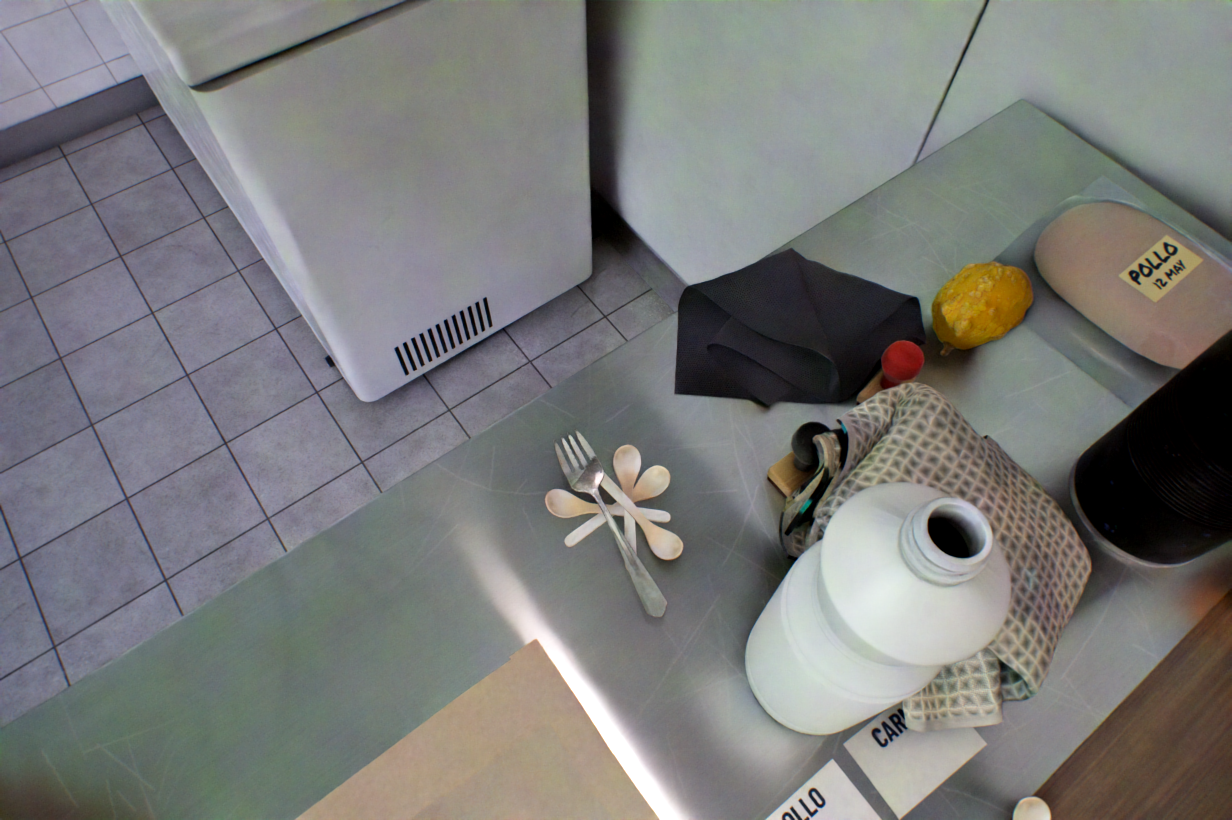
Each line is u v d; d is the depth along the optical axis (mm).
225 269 1810
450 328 1572
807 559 394
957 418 528
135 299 1765
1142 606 542
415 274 1393
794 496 560
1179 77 689
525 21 1146
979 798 482
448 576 545
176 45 885
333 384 1662
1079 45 744
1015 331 654
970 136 769
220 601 535
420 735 493
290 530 1501
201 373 1671
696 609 536
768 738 497
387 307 1411
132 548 1480
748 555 556
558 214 1522
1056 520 530
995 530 495
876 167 1040
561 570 548
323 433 1604
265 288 1784
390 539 558
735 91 1195
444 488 578
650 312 1765
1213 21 647
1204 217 734
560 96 1298
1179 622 536
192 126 1319
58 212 1889
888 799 480
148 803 474
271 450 1584
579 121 1370
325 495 1538
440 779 481
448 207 1324
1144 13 685
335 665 515
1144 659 524
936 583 304
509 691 507
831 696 388
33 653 1384
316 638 523
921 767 489
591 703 506
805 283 668
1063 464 594
